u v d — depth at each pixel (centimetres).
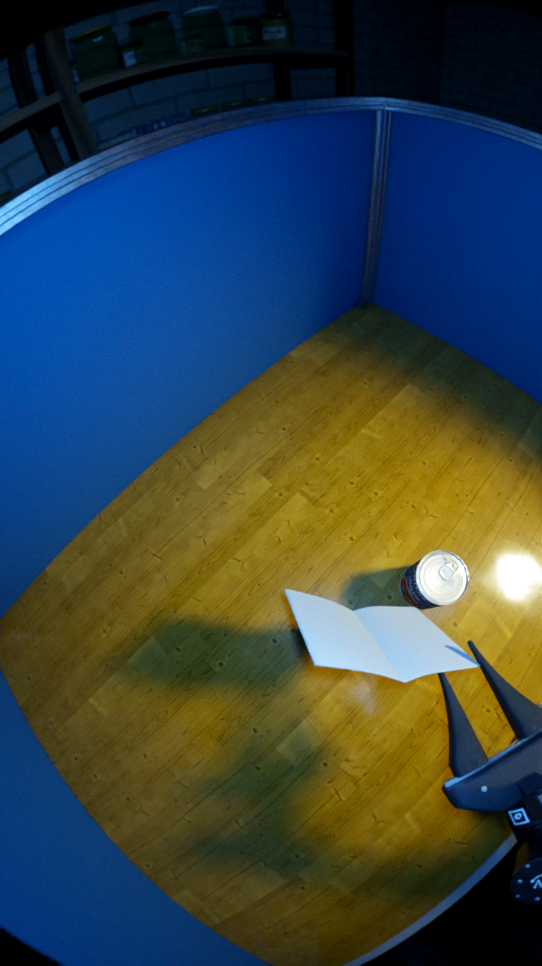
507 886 64.3
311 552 60.7
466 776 23.8
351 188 55.9
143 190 31.7
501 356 72.7
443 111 35.2
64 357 40.1
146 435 63.8
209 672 52.4
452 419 71.6
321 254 65.4
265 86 59.2
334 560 59.8
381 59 66.2
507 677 48.8
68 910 16.8
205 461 70.0
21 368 35.6
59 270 31.4
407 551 59.7
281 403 75.5
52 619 56.5
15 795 30.5
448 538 60.3
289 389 77.2
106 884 27.3
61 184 22.6
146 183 31.2
